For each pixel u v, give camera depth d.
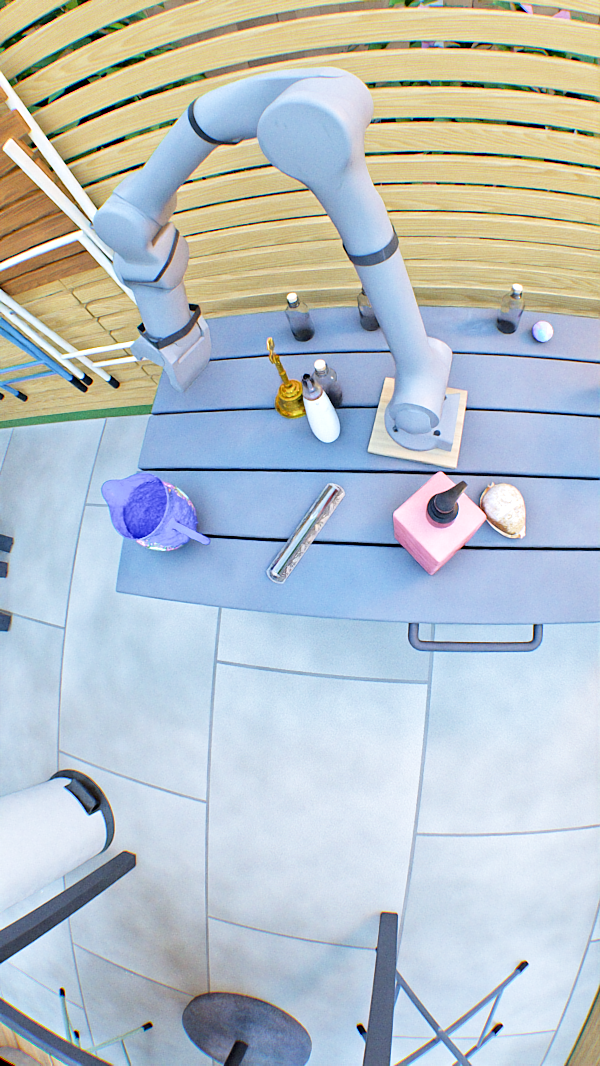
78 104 0.365
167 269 0.384
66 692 1.136
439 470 0.603
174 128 0.223
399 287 0.351
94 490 1.339
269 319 0.734
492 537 0.562
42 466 1.419
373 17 0.285
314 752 0.997
